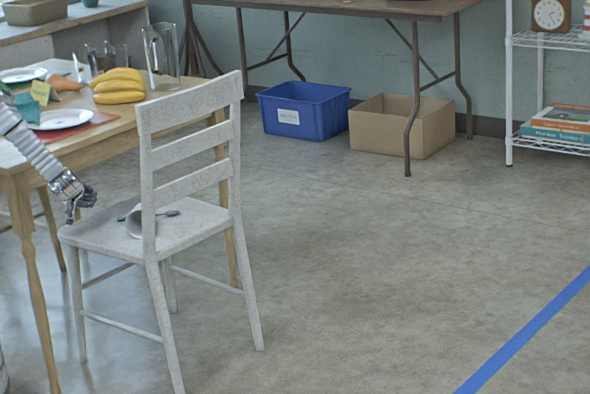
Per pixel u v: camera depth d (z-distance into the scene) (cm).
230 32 575.7
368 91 531.0
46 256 402.8
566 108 450.5
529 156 465.6
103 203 452.1
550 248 374.1
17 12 525.8
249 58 573.7
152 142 528.2
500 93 484.0
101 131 295.0
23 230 281.4
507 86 441.2
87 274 384.3
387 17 430.0
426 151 471.7
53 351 331.3
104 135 295.4
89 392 306.3
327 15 530.3
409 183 445.9
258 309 347.4
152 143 526.7
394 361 309.3
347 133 517.1
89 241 297.8
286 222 416.0
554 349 308.6
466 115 499.2
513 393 288.3
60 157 288.7
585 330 317.6
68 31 578.7
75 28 582.3
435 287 352.4
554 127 436.9
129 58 577.4
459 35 467.0
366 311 340.1
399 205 423.5
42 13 528.7
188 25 553.1
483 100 490.9
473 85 491.4
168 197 282.5
